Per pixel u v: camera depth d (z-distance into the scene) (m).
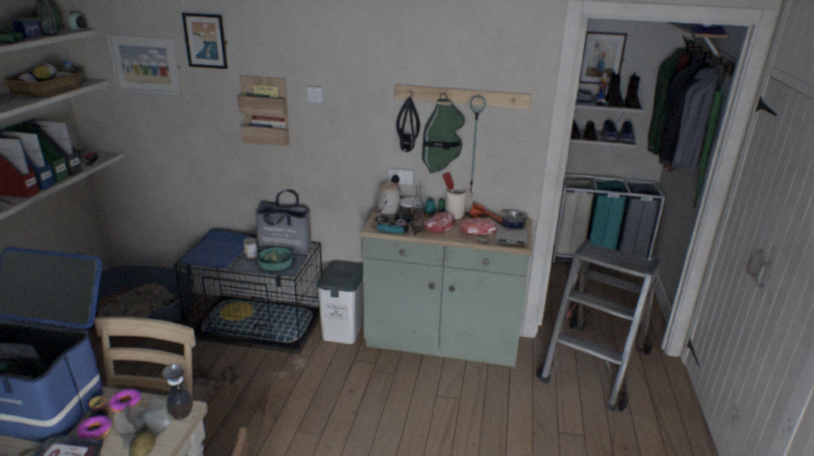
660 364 3.589
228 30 3.281
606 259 3.221
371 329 3.520
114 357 2.410
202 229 3.902
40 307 2.069
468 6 3.004
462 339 3.434
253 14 3.217
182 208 3.857
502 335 3.372
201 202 3.811
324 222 3.712
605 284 4.432
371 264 3.320
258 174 3.646
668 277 4.100
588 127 4.366
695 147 3.623
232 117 3.509
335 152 3.489
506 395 3.297
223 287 4.065
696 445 3.005
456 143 3.256
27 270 2.086
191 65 3.393
